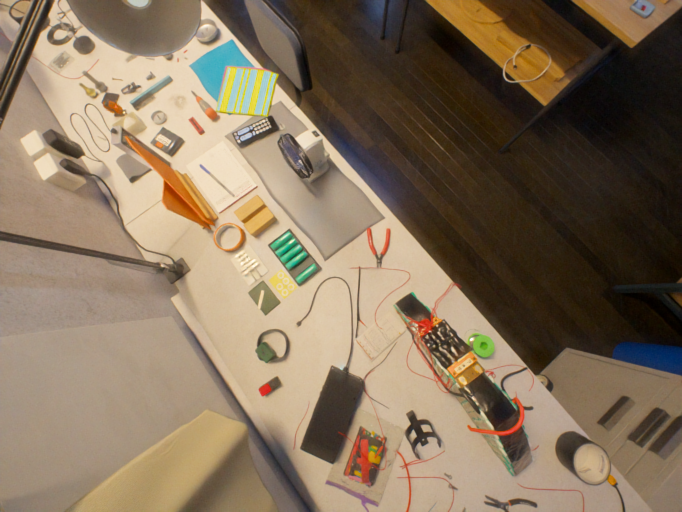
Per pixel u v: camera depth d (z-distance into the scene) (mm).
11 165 524
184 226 721
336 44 1726
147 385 435
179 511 302
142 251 710
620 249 1425
